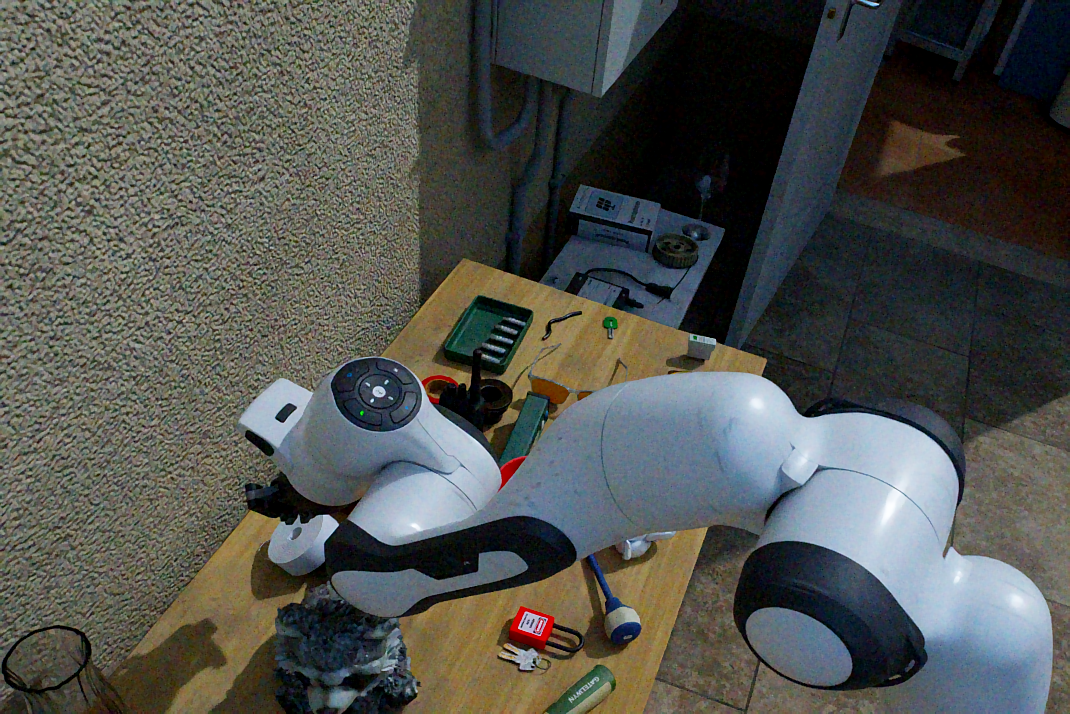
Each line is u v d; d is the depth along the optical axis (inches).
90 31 29.77
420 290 63.27
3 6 26.56
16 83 27.81
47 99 29.06
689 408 23.13
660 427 23.41
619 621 44.42
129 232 34.51
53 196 30.56
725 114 129.80
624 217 85.89
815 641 20.93
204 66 35.39
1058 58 171.17
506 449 49.93
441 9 52.44
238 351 44.24
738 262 122.52
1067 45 169.32
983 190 147.91
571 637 45.30
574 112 83.91
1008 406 111.51
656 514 24.38
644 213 86.92
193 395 41.91
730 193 134.10
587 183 96.92
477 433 32.81
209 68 35.70
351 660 35.10
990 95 174.14
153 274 36.58
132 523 40.74
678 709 76.79
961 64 171.68
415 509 30.24
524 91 69.72
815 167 108.56
